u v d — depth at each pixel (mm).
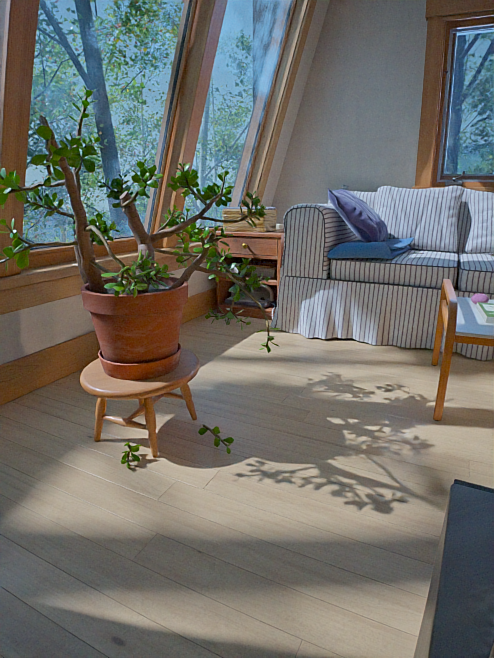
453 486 432
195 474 1064
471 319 1338
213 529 881
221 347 1990
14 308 1417
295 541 848
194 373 1176
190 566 788
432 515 911
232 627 668
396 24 2453
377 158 2721
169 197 2047
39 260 1568
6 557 797
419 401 1443
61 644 633
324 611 694
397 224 2407
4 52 1074
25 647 625
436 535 854
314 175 2937
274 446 1187
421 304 1894
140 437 1232
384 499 966
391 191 2486
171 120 1904
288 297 2180
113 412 1378
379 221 2158
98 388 1061
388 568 777
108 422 1315
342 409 1394
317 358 1847
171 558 806
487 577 321
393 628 660
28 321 1492
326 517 913
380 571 771
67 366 1658
